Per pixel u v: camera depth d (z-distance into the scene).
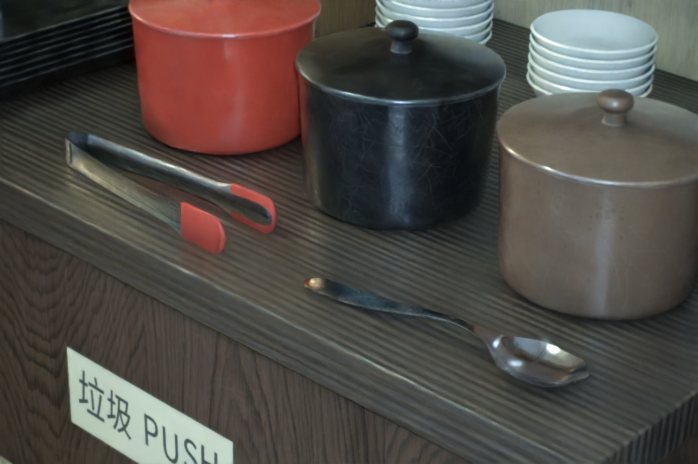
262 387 0.938
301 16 1.045
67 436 1.109
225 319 0.906
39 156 1.053
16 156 1.052
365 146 0.942
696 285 0.920
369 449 0.890
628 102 0.870
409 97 0.924
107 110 1.127
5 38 1.152
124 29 1.183
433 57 0.966
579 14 1.162
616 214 0.841
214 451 0.992
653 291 0.870
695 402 0.820
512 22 1.319
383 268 0.927
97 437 1.081
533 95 1.177
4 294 1.105
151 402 1.022
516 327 0.871
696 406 0.823
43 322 1.081
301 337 0.866
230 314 0.902
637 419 0.792
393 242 0.957
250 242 0.952
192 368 0.980
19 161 1.045
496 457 0.792
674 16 1.210
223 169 1.043
